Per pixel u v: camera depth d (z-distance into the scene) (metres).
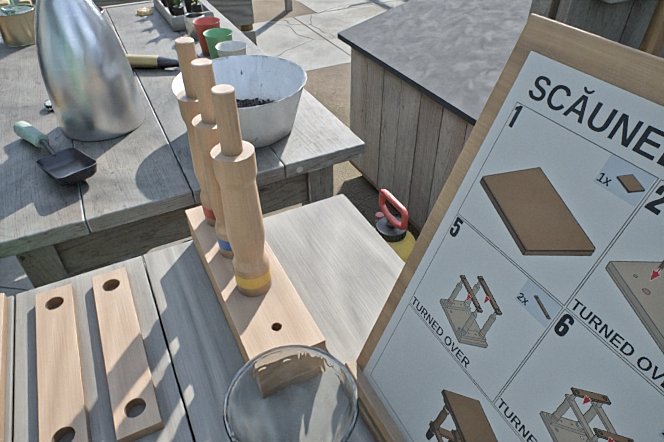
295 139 0.866
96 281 0.552
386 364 0.412
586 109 0.271
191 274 0.576
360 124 1.883
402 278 0.398
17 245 0.668
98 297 0.533
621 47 0.256
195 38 1.286
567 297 0.278
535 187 0.297
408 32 1.643
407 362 0.390
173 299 0.546
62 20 0.758
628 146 0.252
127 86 0.859
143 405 0.445
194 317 0.525
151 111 0.960
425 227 0.377
